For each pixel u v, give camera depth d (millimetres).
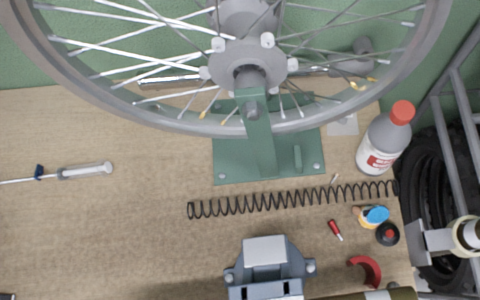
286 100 822
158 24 459
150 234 734
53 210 744
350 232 745
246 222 746
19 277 703
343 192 728
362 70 814
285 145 790
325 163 788
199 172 775
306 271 708
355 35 794
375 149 639
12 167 769
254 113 442
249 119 449
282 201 721
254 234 739
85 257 717
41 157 777
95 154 782
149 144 791
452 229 648
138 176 769
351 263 656
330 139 805
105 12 645
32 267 709
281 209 755
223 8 456
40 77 802
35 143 786
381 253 733
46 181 761
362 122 819
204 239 733
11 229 730
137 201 753
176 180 769
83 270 710
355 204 762
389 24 772
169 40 737
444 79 951
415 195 1570
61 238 727
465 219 657
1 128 794
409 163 1417
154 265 716
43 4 388
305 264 711
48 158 776
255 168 772
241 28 454
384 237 715
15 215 739
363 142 682
